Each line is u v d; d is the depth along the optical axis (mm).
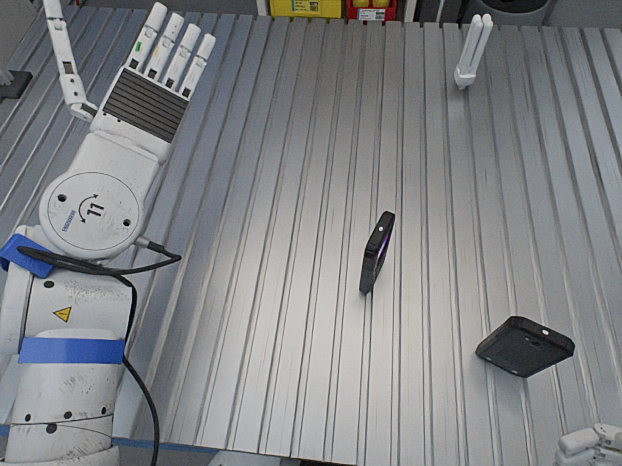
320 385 519
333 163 687
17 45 1851
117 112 443
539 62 789
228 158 698
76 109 433
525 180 662
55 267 384
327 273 592
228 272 597
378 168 681
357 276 588
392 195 653
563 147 705
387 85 771
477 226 634
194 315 569
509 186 655
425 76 780
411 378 520
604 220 621
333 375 536
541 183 656
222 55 825
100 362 372
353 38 838
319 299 573
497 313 557
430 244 610
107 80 797
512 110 743
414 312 561
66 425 344
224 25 869
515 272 585
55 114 761
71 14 899
